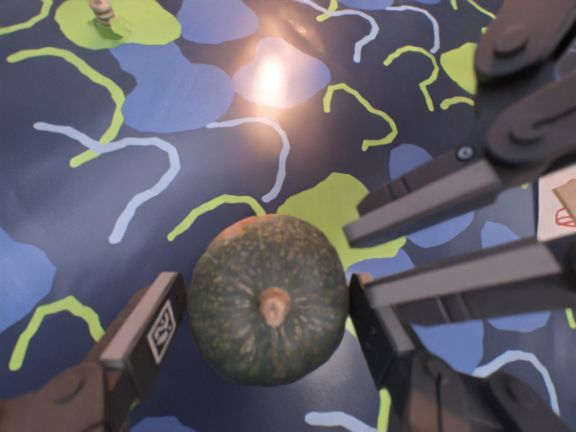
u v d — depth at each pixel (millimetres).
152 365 69
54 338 160
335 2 327
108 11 230
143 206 197
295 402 170
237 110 243
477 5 386
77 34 240
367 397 179
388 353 66
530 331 217
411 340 71
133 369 59
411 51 319
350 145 252
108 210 191
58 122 208
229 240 85
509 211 258
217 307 76
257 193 217
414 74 305
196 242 195
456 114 294
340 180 236
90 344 162
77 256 177
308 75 274
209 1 288
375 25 325
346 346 188
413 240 228
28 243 175
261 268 78
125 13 257
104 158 205
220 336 74
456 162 51
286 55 279
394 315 75
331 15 316
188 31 267
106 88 227
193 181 211
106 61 236
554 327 223
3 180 186
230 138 231
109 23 236
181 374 165
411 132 272
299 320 78
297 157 236
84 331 164
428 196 51
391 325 71
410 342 66
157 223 195
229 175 218
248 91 253
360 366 185
